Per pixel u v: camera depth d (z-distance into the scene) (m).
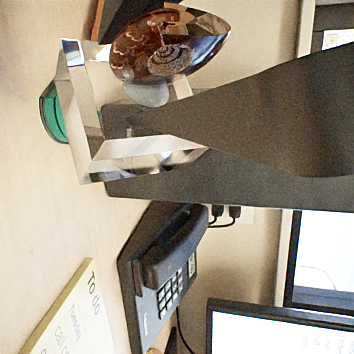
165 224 0.463
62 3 0.258
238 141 0.068
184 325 0.858
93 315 0.320
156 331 0.489
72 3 0.273
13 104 0.210
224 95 0.067
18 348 0.225
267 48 0.574
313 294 0.913
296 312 0.574
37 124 0.235
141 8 0.091
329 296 0.903
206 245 0.752
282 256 0.686
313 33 0.650
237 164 0.300
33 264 0.237
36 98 0.232
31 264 0.235
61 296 0.272
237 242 0.729
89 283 0.309
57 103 0.231
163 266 0.403
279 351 0.588
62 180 0.270
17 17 0.210
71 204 0.286
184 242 0.439
